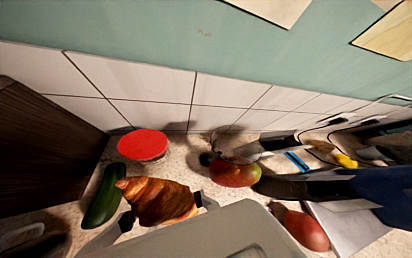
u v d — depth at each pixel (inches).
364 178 13.66
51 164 6.58
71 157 7.81
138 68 5.42
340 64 7.12
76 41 4.42
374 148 19.67
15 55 4.33
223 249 2.65
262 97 8.94
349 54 6.49
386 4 4.48
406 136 19.84
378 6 4.51
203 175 11.99
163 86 6.66
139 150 7.64
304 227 8.89
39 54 4.39
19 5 3.42
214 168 9.53
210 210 4.16
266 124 14.92
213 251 2.63
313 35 5.27
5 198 4.83
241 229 3.09
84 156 8.88
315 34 5.23
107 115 8.76
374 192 12.97
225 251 2.61
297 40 5.40
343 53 6.38
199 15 4.13
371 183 13.16
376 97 12.04
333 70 7.54
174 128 12.61
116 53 5.00
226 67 6.34
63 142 7.28
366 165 20.19
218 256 2.52
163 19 4.11
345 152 21.26
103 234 3.66
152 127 11.71
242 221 3.33
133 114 9.05
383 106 13.79
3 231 6.85
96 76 5.55
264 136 9.28
